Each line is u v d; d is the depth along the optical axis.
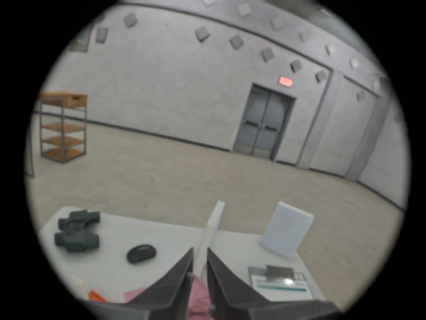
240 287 0.068
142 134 4.654
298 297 0.492
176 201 2.115
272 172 4.371
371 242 2.246
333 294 1.302
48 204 1.425
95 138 3.442
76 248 0.437
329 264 1.672
